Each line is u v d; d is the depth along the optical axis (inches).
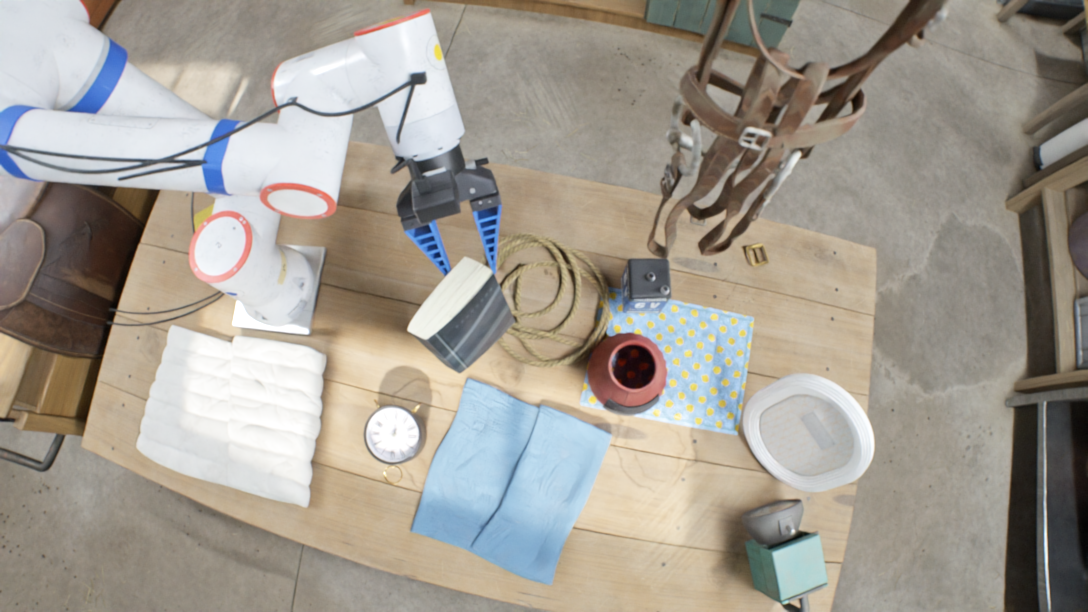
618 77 79.77
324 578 62.26
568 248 38.98
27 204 34.36
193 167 18.87
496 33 82.21
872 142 77.28
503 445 35.84
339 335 37.94
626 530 34.51
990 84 81.39
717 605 33.03
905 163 76.42
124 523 63.22
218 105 80.22
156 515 63.70
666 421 36.08
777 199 74.57
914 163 76.46
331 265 39.24
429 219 21.29
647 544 34.24
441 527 34.47
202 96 80.92
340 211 40.32
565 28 82.36
